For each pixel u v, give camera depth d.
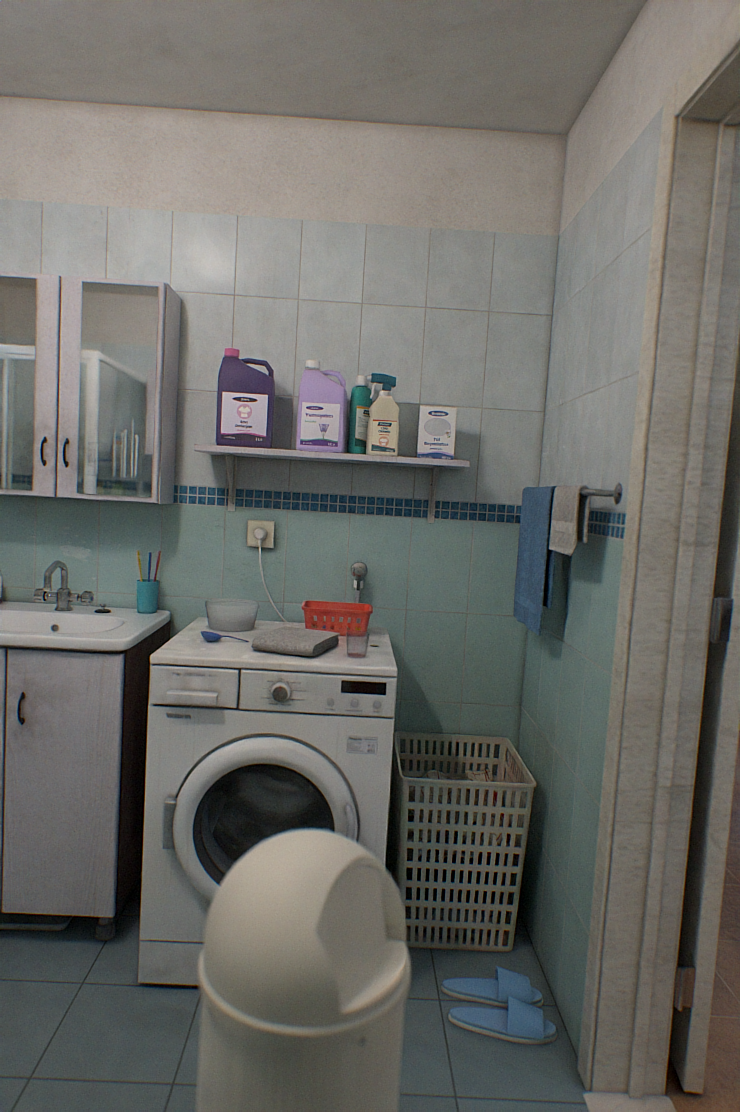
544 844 2.072
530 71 1.952
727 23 1.242
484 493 2.366
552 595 1.933
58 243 2.286
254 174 2.275
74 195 2.274
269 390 2.172
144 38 1.909
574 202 2.148
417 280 2.307
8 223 2.279
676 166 1.444
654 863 1.551
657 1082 1.606
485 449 2.354
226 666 1.780
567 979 1.810
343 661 1.827
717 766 1.553
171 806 1.780
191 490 2.355
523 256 2.305
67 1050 1.641
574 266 2.108
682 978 1.584
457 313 2.317
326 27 1.818
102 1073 1.584
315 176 2.278
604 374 1.792
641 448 1.501
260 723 1.796
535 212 2.294
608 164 1.859
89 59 2.021
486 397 2.341
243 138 2.266
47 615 2.220
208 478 2.352
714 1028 1.835
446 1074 1.636
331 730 1.800
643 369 1.515
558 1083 1.630
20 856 1.954
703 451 1.492
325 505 2.364
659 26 1.575
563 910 1.870
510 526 2.376
